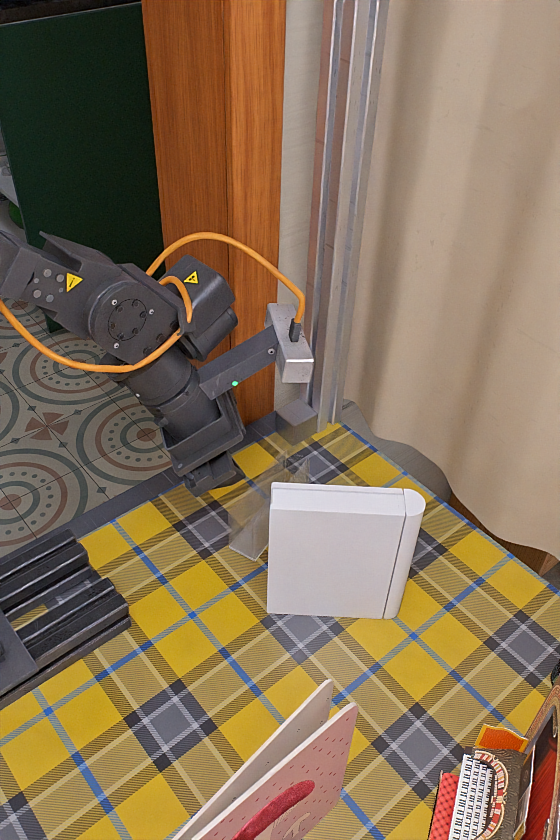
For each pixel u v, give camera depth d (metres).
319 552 0.662
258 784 0.441
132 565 0.770
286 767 0.455
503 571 0.779
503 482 0.767
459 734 0.650
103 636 0.694
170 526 0.810
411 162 0.692
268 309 0.675
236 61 0.643
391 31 0.665
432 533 0.813
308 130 0.758
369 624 0.727
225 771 0.621
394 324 0.807
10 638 0.654
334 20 0.621
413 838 0.588
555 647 0.715
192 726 0.648
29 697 0.663
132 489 0.852
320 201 0.731
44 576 0.711
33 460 1.968
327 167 0.710
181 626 0.719
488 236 0.677
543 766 0.568
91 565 0.769
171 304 0.591
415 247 0.735
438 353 0.802
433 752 0.637
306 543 0.654
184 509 0.828
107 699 0.664
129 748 0.632
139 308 0.558
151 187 2.325
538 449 0.715
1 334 2.371
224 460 0.681
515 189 0.629
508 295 0.668
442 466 0.880
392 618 0.733
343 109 0.654
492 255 0.681
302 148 0.767
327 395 0.888
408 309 0.785
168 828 0.588
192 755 0.630
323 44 0.640
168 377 0.628
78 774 0.616
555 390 0.667
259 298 0.831
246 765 0.449
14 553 0.781
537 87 0.574
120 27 1.987
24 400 2.142
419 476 1.438
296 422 0.886
